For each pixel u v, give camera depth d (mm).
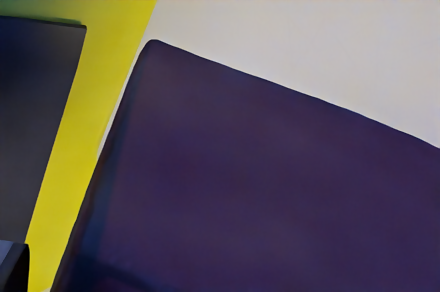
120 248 110
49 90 256
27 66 250
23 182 269
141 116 132
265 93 149
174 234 115
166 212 118
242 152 134
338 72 342
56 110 260
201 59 150
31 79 253
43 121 261
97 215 113
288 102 149
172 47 150
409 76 354
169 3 304
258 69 331
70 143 278
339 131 148
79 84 266
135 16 258
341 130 148
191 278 110
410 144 153
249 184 129
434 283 128
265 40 324
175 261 111
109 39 260
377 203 137
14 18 244
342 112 152
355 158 144
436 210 141
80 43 253
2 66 248
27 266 141
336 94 348
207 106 140
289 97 151
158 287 108
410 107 364
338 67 341
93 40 259
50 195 287
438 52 351
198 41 316
